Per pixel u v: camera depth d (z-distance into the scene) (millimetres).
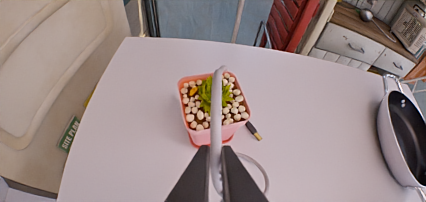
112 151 230
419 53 738
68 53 321
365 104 342
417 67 661
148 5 974
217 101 91
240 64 364
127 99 286
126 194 197
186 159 239
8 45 148
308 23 559
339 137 282
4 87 158
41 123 269
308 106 318
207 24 1136
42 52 241
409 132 300
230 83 220
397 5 648
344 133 288
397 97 321
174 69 338
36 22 198
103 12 398
